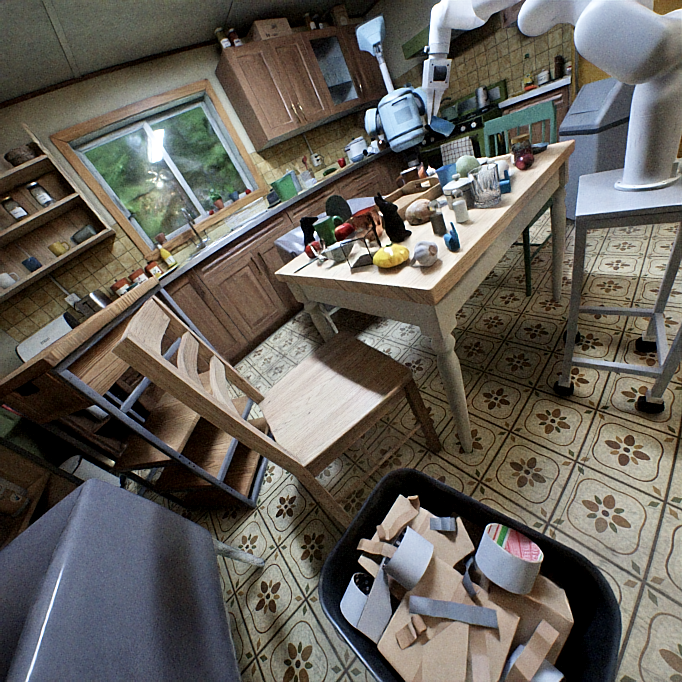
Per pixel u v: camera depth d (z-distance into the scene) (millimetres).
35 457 1090
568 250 1571
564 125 1517
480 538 455
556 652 277
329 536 920
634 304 1075
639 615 479
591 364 782
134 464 951
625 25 365
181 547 622
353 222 822
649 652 435
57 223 1631
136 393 804
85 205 1705
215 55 1943
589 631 301
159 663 376
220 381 711
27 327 1659
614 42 387
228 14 1693
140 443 1050
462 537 408
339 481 1081
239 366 2240
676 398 747
